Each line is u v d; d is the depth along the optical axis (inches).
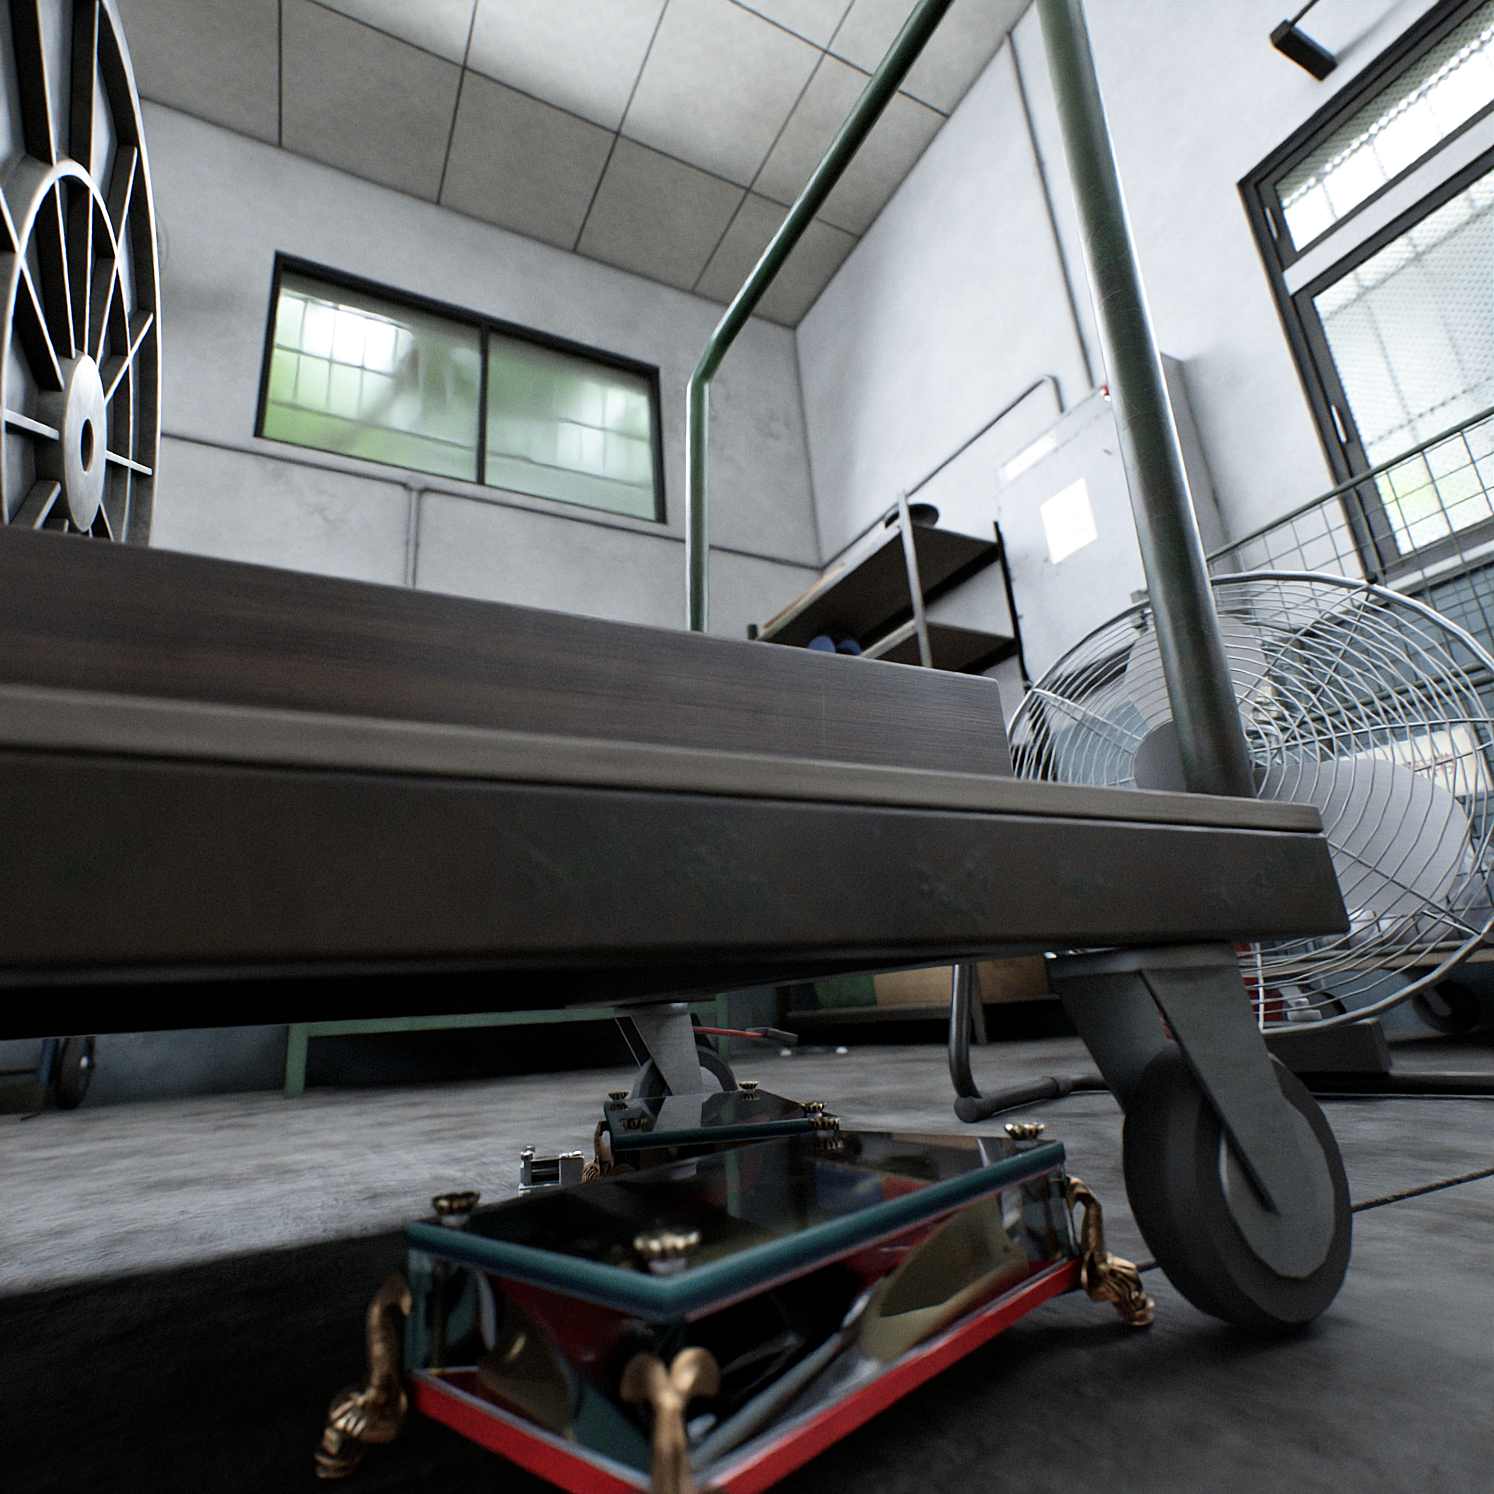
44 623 9.85
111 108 19.47
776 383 167.17
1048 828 10.63
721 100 129.68
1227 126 91.71
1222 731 14.32
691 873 8.24
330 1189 28.45
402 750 7.35
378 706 11.28
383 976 26.78
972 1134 31.14
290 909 6.60
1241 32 91.28
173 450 111.65
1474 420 50.08
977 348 124.25
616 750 8.27
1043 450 103.94
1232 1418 9.72
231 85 123.79
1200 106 94.84
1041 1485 8.62
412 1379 9.95
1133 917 10.85
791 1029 123.12
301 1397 11.96
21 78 14.08
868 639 141.33
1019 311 117.18
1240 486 86.89
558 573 132.19
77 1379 13.28
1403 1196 19.17
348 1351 13.57
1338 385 80.39
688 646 13.80
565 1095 61.32
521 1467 9.63
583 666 12.83
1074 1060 61.81
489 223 147.24
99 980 6.84
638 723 12.96
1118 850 11.10
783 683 14.44
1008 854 10.19
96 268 19.12
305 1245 20.83
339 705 11.06
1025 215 117.67
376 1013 26.38
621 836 8.03
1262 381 85.77
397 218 138.64
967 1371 11.32
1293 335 84.20
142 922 6.15
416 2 115.15
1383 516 76.06
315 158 134.35
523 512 132.66
